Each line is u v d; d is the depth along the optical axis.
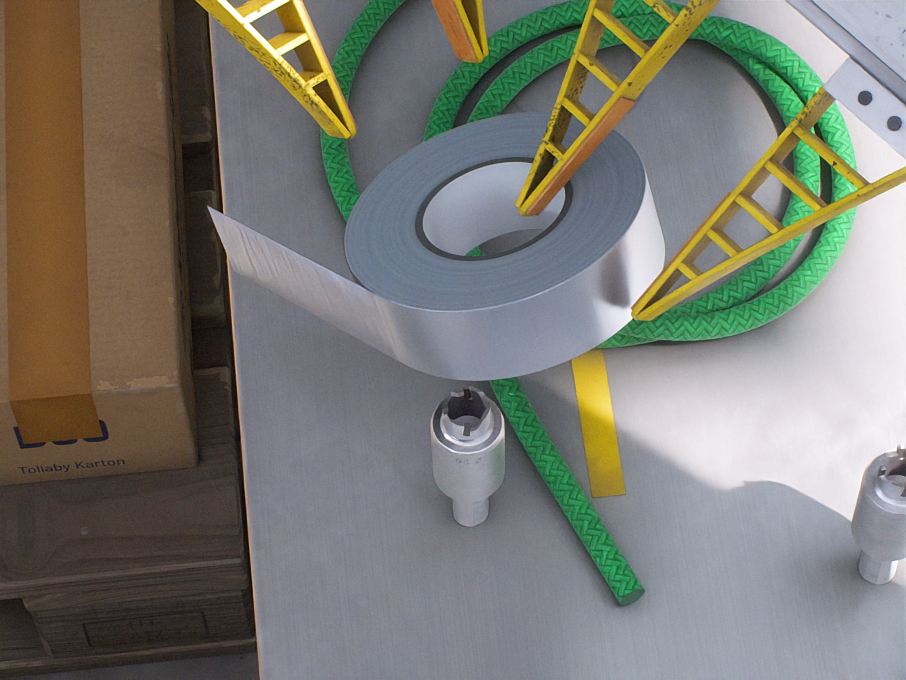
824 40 1.050
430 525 0.944
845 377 0.971
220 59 1.051
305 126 1.034
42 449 1.659
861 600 0.925
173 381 1.607
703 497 0.947
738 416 0.964
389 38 1.055
